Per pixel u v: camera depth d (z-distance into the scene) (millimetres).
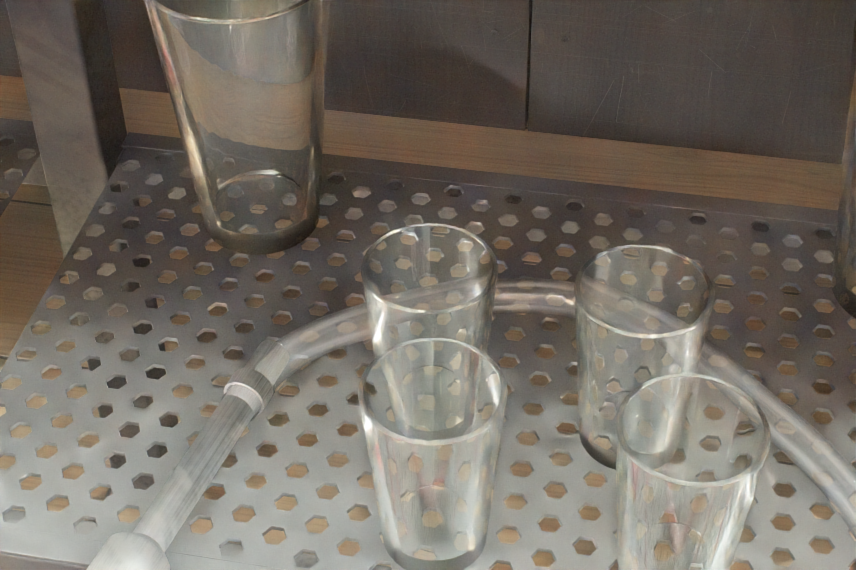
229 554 653
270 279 1230
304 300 767
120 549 617
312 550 651
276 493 675
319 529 1041
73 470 1083
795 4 1238
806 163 1334
